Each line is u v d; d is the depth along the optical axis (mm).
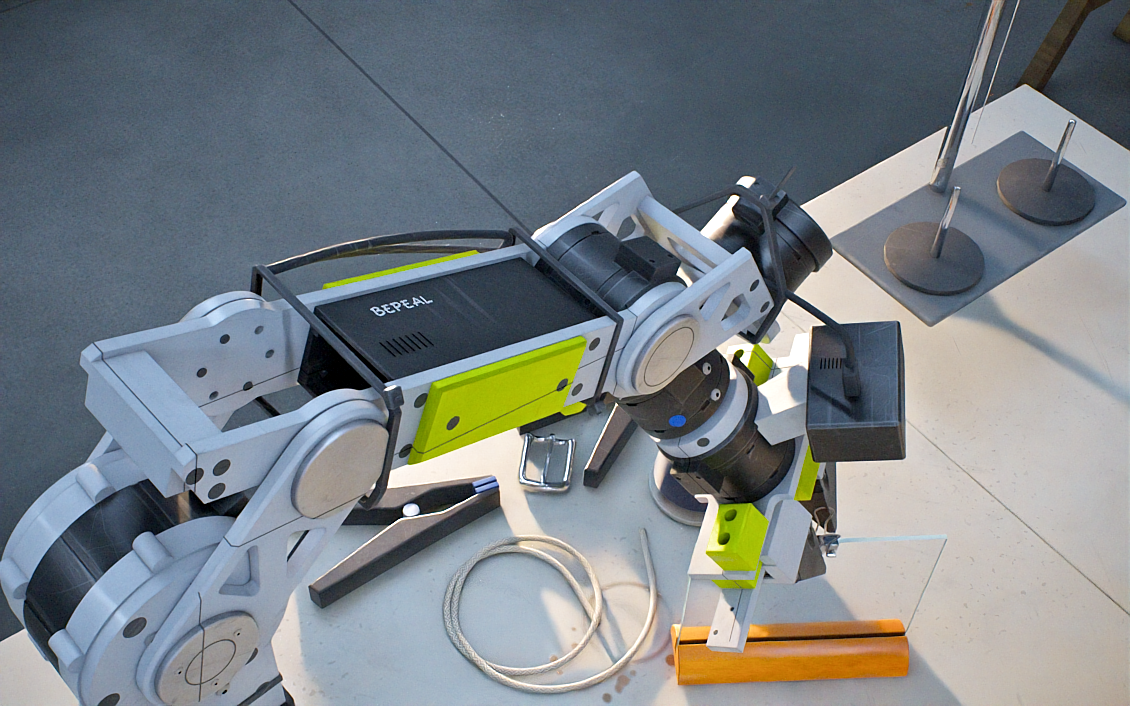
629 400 657
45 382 2027
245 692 516
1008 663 888
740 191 645
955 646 896
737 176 2359
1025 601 919
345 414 444
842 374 640
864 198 1190
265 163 2366
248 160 2371
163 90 2499
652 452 1000
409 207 2295
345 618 904
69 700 862
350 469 458
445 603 906
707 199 659
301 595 915
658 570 932
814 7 2703
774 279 660
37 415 1985
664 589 922
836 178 2359
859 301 1106
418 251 620
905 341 1077
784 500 718
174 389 438
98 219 2266
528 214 2287
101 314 2121
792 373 682
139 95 2488
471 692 869
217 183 2330
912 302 979
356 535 948
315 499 453
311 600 911
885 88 2531
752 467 698
